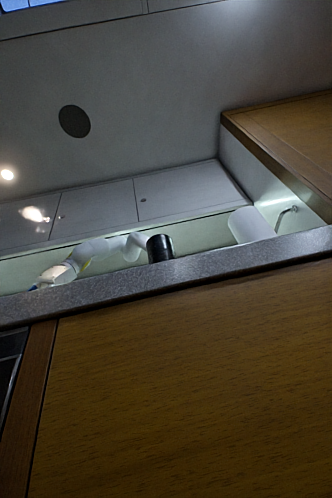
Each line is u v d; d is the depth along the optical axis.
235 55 1.220
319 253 0.568
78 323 0.530
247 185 1.237
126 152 1.468
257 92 1.366
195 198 1.307
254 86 1.340
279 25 1.166
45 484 0.352
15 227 1.321
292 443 0.350
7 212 1.442
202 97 1.328
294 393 0.391
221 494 0.323
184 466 0.347
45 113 1.247
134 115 1.328
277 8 1.118
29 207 1.454
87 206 1.386
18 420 0.414
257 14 1.121
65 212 1.368
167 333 0.487
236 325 0.481
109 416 0.401
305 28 1.193
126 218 1.256
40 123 1.275
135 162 1.525
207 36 1.145
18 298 0.584
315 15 1.162
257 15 1.123
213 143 1.533
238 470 0.337
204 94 1.320
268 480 0.327
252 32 1.166
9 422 0.414
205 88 1.300
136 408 0.403
